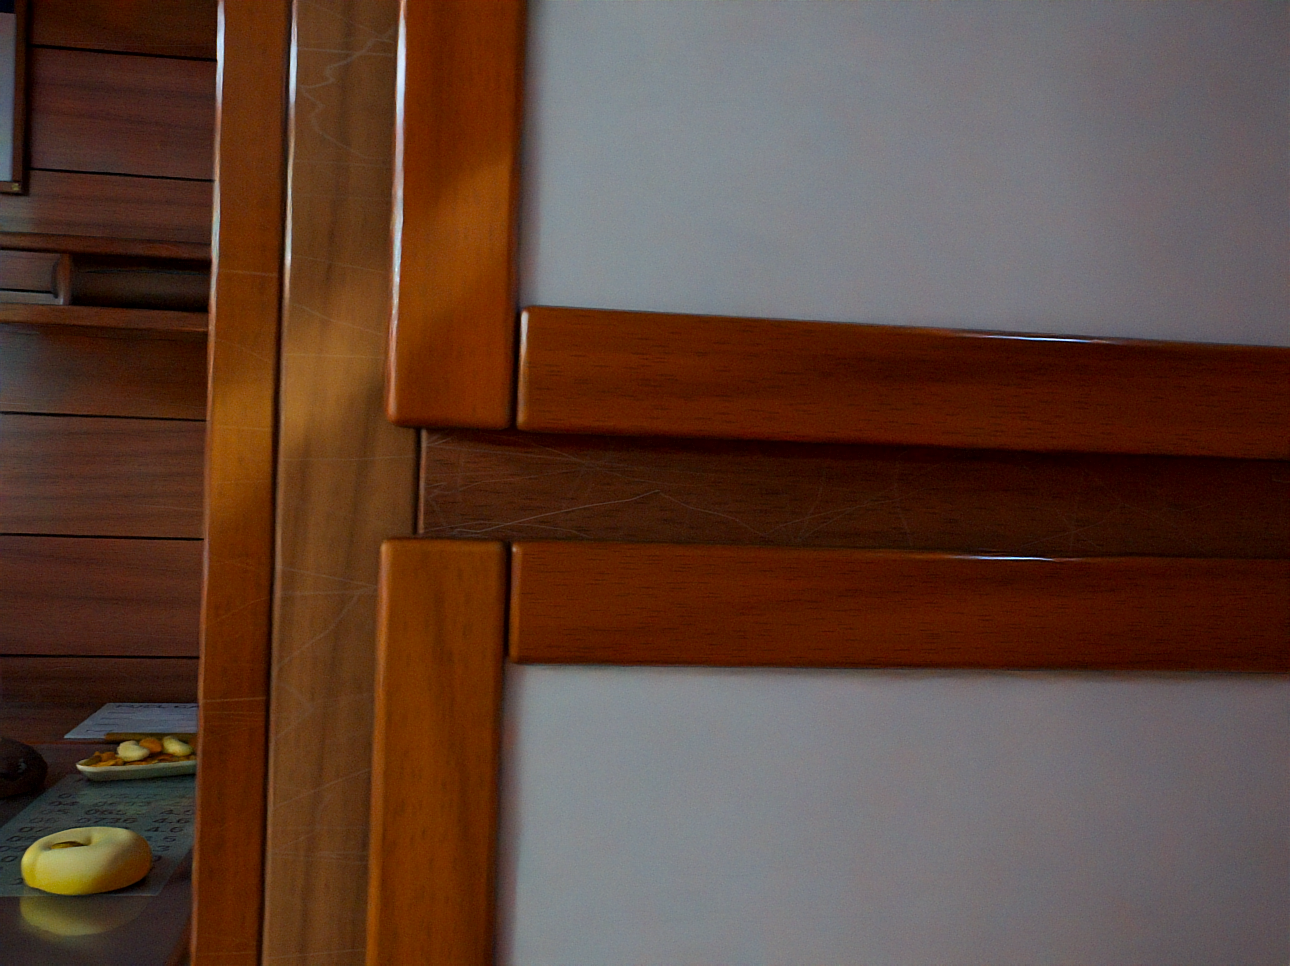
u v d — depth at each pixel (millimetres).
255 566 386
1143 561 411
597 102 383
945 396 398
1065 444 405
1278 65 417
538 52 380
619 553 383
